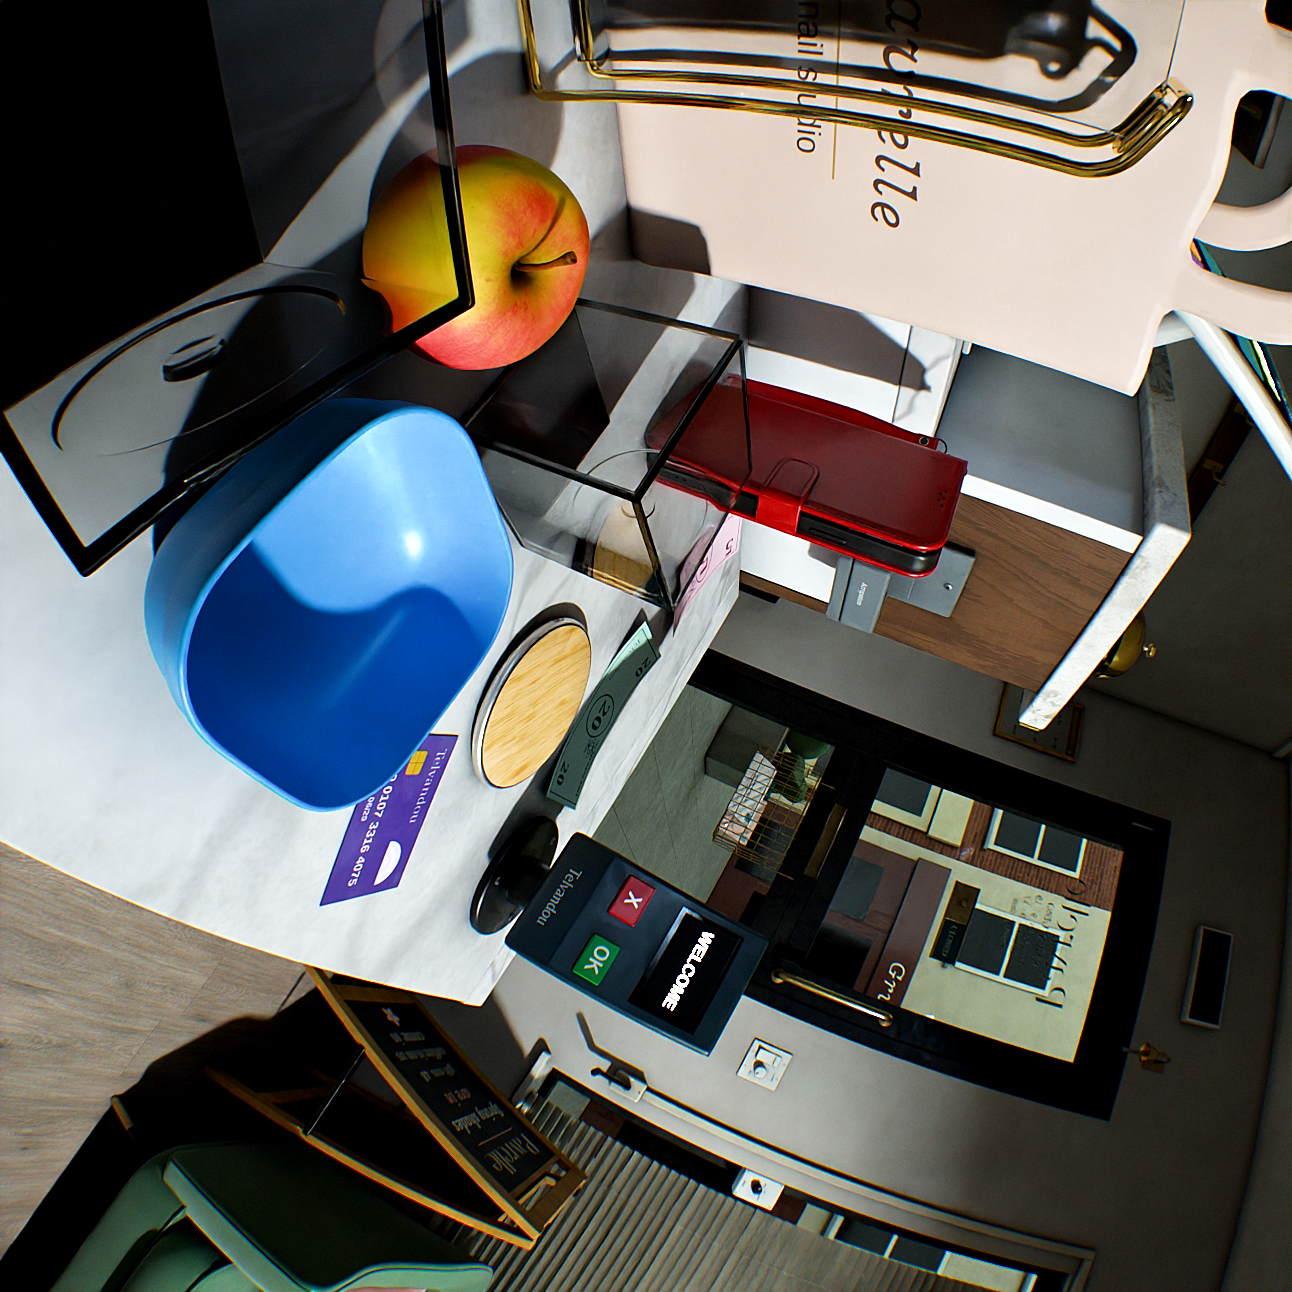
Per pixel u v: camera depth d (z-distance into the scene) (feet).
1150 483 1.354
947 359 1.288
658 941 1.073
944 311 0.766
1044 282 0.675
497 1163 3.148
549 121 0.680
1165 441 1.422
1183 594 5.551
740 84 0.627
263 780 0.422
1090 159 0.547
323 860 0.709
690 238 0.877
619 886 1.114
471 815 1.036
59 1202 1.837
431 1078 3.670
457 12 0.501
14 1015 1.816
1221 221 0.689
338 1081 3.193
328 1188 2.867
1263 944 4.562
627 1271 3.365
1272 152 2.937
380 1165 2.933
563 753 1.298
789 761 6.573
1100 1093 4.011
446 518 0.657
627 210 0.891
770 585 2.096
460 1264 2.738
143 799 0.452
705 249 0.877
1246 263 3.503
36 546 0.331
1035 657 1.719
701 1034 0.989
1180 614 5.712
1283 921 4.666
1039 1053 4.392
